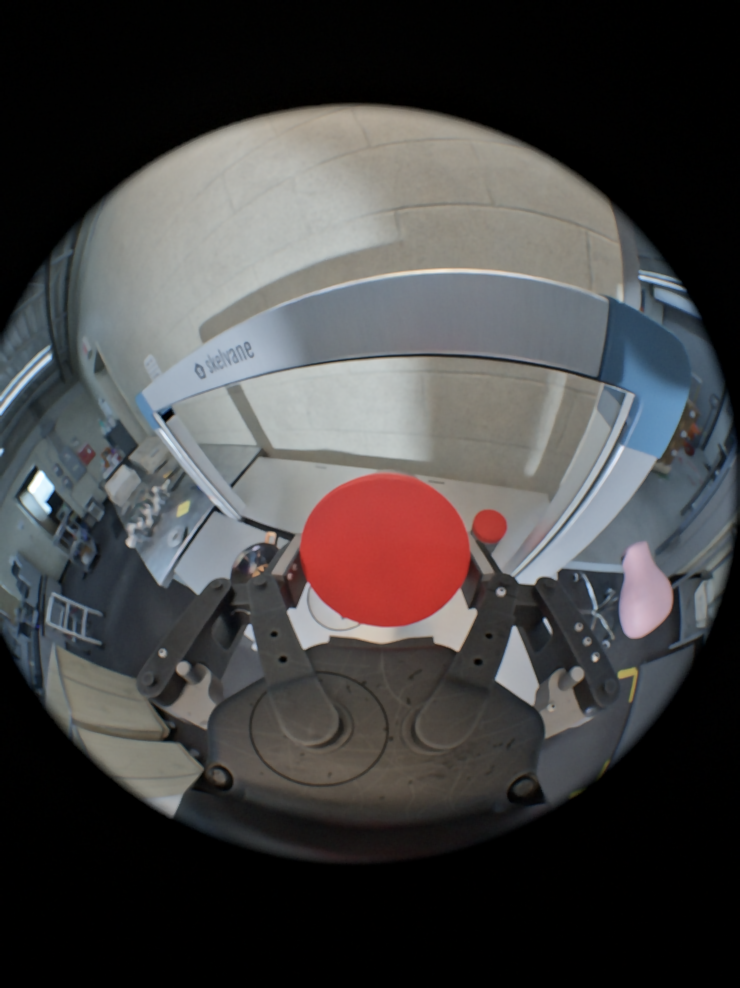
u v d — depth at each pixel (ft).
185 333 2.016
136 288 1.403
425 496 0.277
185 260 1.144
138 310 1.759
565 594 0.167
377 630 1.301
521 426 1.580
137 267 1.087
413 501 0.280
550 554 0.755
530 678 0.763
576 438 1.350
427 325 0.385
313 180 0.519
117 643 3.292
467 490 1.912
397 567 0.294
